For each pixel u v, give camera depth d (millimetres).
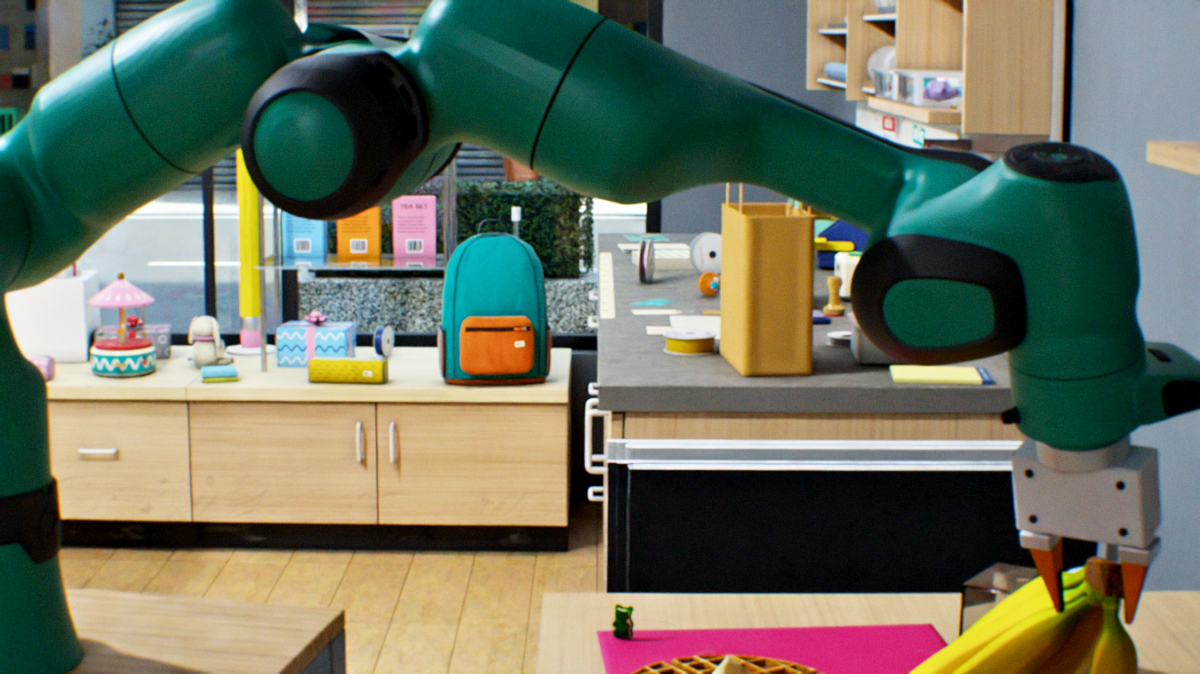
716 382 2760
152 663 1405
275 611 1540
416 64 1179
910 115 2844
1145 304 2303
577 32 1164
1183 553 2134
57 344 5349
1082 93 2607
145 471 5069
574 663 1527
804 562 2295
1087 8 2570
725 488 2273
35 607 1360
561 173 1182
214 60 1212
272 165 1156
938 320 1130
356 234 5355
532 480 5060
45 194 1332
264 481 5069
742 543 2290
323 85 1144
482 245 5021
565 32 1162
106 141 1240
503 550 5167
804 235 2774
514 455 5049
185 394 5010
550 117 1158
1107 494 1173
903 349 1147
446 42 1172
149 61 1223
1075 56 2643
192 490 5076
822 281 3891
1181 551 2142
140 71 1225
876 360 2903
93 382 5066
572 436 5713
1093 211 1089
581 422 5705
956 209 1127
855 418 2749
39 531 1357
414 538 5164
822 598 1704
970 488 2270
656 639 1588
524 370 5012
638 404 2744
